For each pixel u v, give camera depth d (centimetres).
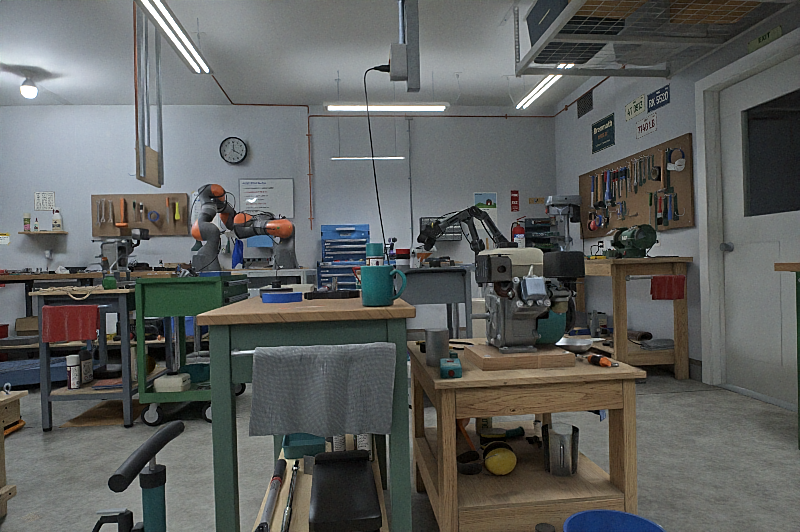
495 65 479.2
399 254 342.9
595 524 132.2
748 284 330.5
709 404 307.2
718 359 353.6
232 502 113.0
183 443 263.9
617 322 367.0
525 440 189.5
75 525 179.3
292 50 433.7
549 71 370.5
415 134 593.6
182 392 291.0
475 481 155.0
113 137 559.4
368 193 588.2
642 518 127.7
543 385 141.0
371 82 515.5
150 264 563.7
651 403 313.5
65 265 554.5
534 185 608.2
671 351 375.5
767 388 317.4
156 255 564.4
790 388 300.3
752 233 326.5
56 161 553.4
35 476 223.8
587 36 313.1
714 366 353.3
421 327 594.7
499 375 141.8
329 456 158.5
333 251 550.1
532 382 138.5
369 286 119.0
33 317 536.0
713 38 321.8
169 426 93.8
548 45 330.3
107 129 558.8
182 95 536.5
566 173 582.2
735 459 222.3
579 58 353.5
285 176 578.6
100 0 342.6
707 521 170.7
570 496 143.1
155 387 297.5
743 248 334.0
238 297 325.3
